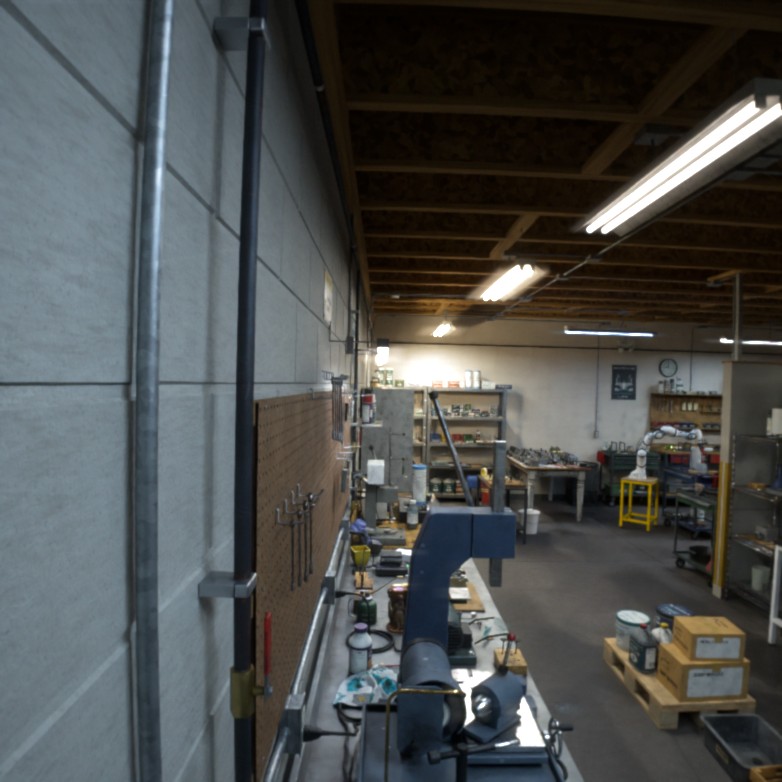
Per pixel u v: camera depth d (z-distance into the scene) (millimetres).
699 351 8701
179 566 546
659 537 6607
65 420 341
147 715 427
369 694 1590
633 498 8782
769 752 2502
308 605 1384
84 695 363
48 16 300
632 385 8752
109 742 397
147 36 432
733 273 4654
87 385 374
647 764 2509
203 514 621
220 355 678
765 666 3423
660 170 1840
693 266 4456
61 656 335
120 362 415
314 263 1540
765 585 4262
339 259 2356
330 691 1640
